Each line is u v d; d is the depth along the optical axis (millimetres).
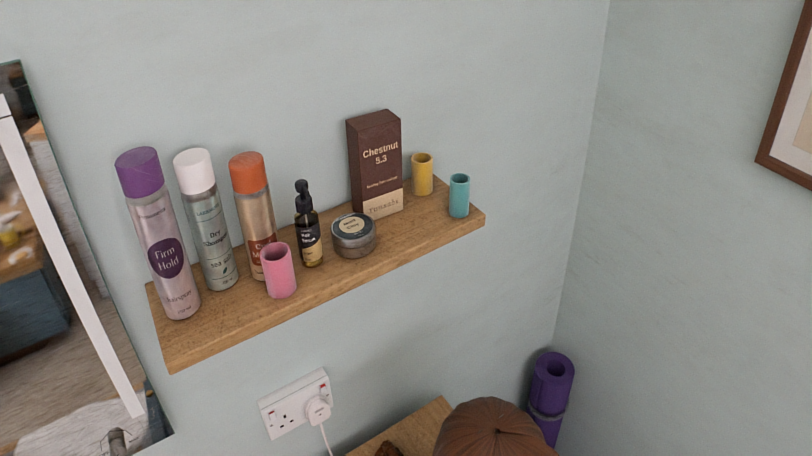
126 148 603
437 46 831
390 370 1145
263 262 644
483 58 903
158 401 755
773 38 780
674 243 1093
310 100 736
